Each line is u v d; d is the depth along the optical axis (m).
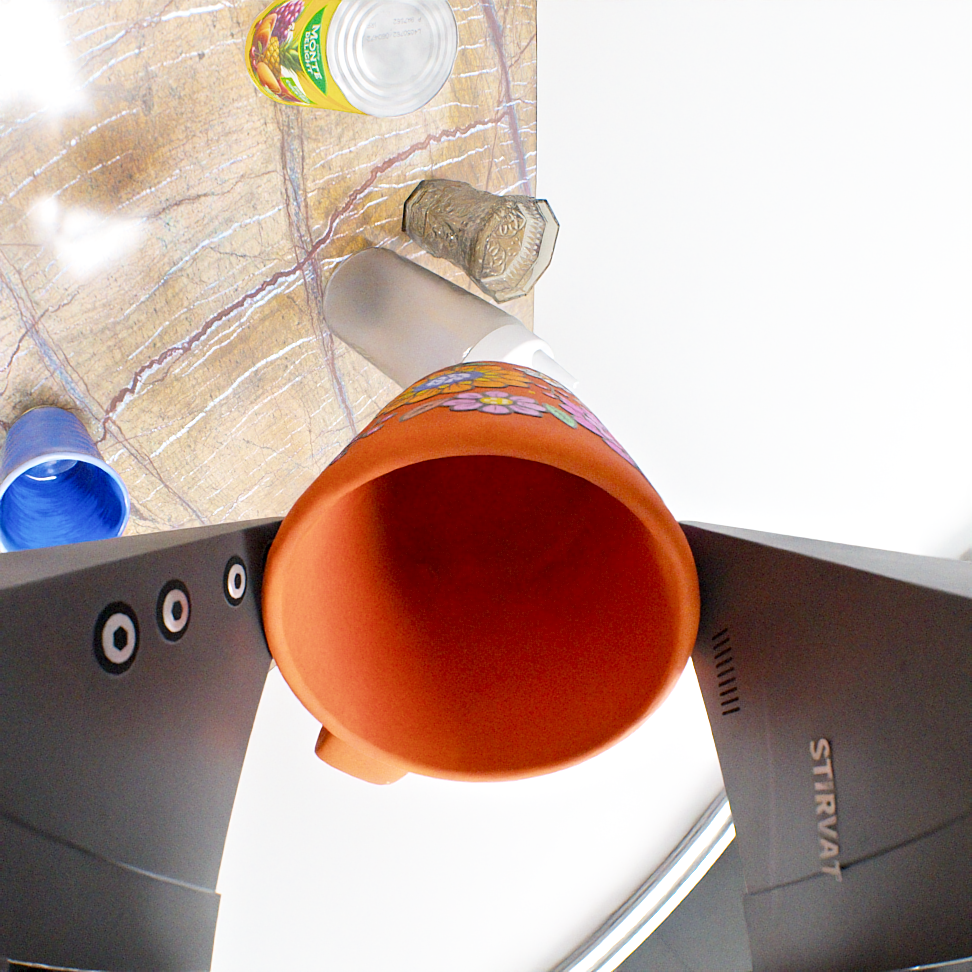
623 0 0.238
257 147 0.239
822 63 0.185
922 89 0.149
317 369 0.397
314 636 0.095
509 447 0.068
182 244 0.246
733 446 0.477
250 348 0.334
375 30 0.157
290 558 0.076
